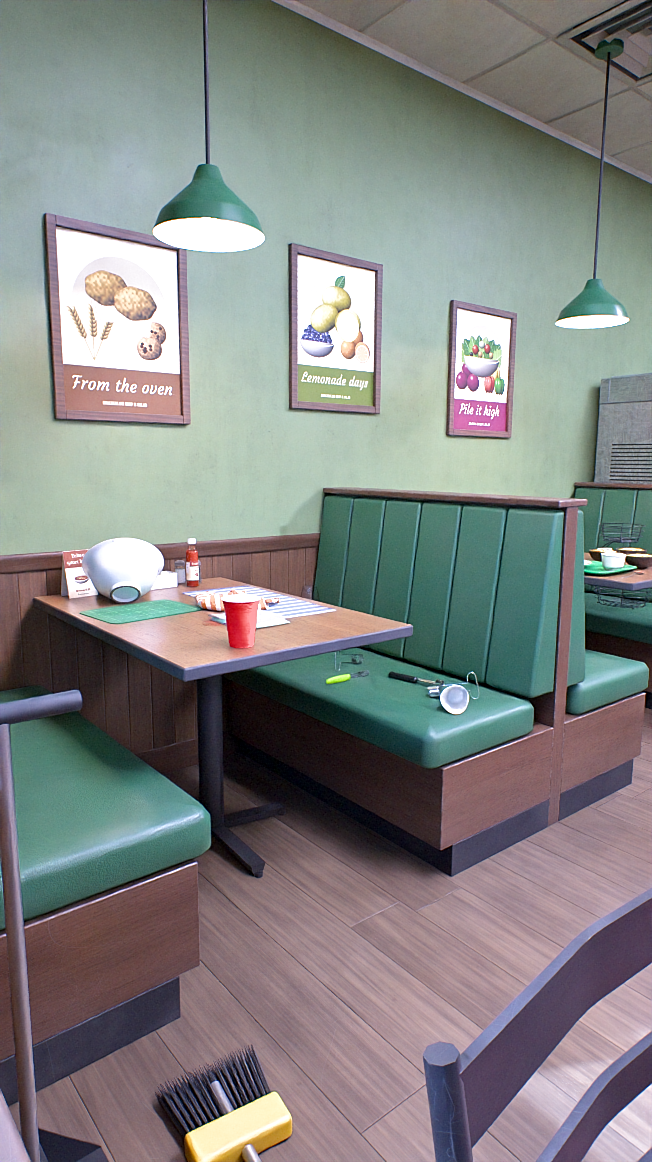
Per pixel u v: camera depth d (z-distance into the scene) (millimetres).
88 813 1510
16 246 2218
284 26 2685
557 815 2424
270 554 2958
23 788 1620
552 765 2363
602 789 2592
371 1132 1303
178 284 2549
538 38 2902
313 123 2818
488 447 3727
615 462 4168
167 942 1519
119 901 1435
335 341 3019
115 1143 1278
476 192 3426
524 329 3781
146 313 2497
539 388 3926
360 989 1655
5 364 2243
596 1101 542
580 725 2439
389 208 3111
